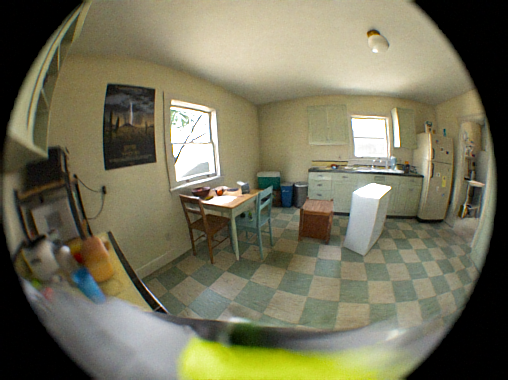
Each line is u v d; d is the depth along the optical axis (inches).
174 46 37.50
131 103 41.90
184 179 73.91
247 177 127.30
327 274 48.57
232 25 31.85
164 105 55.50
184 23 26.09
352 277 42.79
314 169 99.78
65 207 15.35
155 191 57.60
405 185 65.23
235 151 109.81
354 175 86.20
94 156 32.70
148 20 18.26
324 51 44.31
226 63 59.25
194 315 34.74
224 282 51.36
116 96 35.19
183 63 52.01
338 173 92.09
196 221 71.12
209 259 66.37
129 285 10.96
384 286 31.50
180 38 33.69
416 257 34.50
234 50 48.58
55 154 12.22
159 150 57.89
